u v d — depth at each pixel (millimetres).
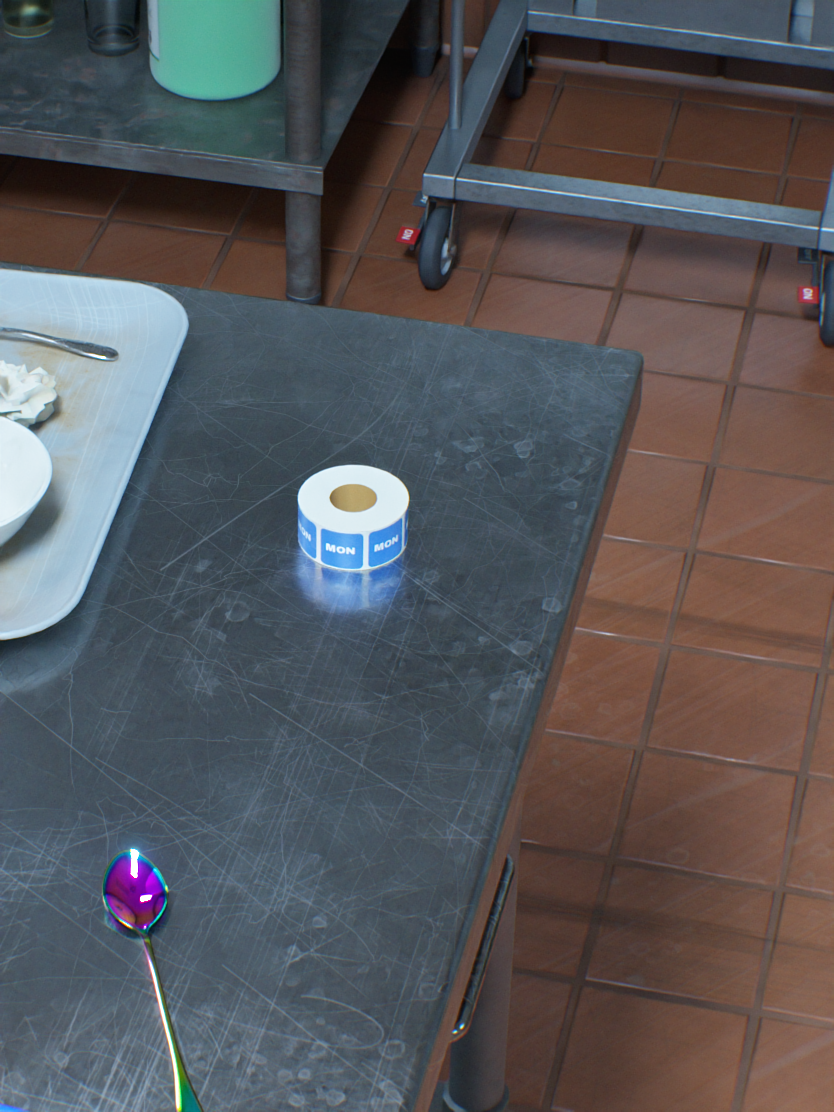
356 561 1618
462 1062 2088
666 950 2615
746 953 2609
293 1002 1359
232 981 1371
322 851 1442
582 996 2571
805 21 3707
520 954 2616
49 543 1641
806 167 3727
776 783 2790
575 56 3933
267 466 1702
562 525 1651
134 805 1471
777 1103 2462
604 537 3111
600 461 1700
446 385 1765
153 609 1597
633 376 1772
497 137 3801
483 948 1543
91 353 1785
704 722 2864
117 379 1771
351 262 3560
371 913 1406
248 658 1562
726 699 2891
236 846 1446
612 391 1757
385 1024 1347
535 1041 2529
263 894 1418
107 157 3351
